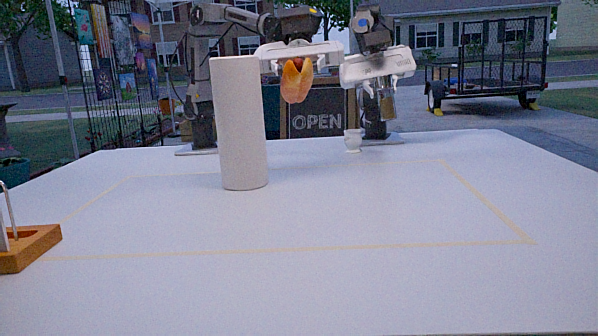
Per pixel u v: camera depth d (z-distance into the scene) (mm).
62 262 666
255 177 960
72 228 804
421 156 1158
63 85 3971
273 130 6052
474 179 933
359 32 1152
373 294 521
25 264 655
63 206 937
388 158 1160
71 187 1083
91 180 1138
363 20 1158
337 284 549
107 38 4616
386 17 1433
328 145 1372
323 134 3170
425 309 485
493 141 1275
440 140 1336
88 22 4255
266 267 605
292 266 603
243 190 962
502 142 1255
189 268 618
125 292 565
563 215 716
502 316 465
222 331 470
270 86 5582
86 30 4209
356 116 3277
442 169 1024
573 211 730
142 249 692
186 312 510
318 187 950
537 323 450
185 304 527
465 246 629
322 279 563
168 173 1157
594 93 8576
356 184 953
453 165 1051
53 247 724
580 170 948
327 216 778
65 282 602
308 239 687
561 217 708
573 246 609
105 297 556
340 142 1405
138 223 807
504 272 552
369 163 1121
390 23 1444
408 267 579
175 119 8653
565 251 596
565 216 711
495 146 1213
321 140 1458
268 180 1002
